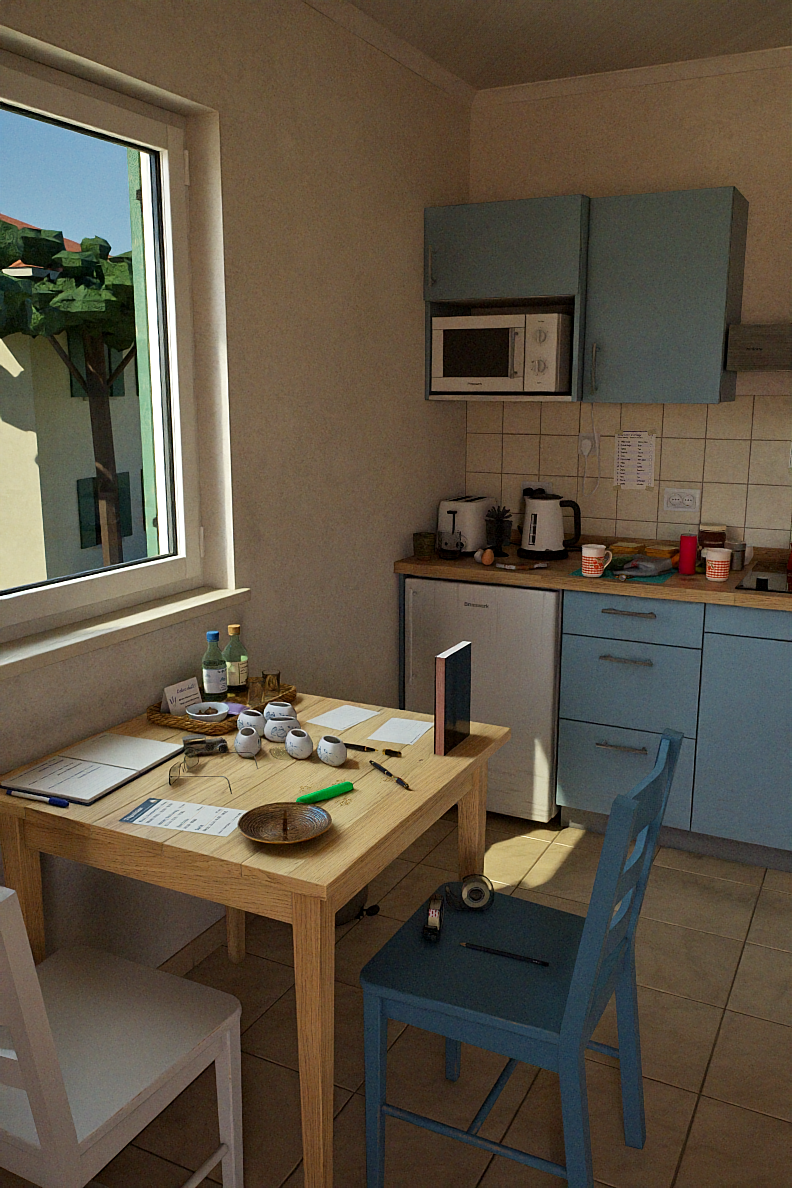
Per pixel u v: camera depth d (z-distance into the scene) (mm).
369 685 3342
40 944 1953
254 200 2522
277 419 2706
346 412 3035
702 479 3501
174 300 2405
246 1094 2125
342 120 2859
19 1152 1406
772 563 3370
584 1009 1583
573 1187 1654
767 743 2990
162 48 2175
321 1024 1620
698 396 3147
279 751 2058
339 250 2911
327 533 3001
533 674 3269
